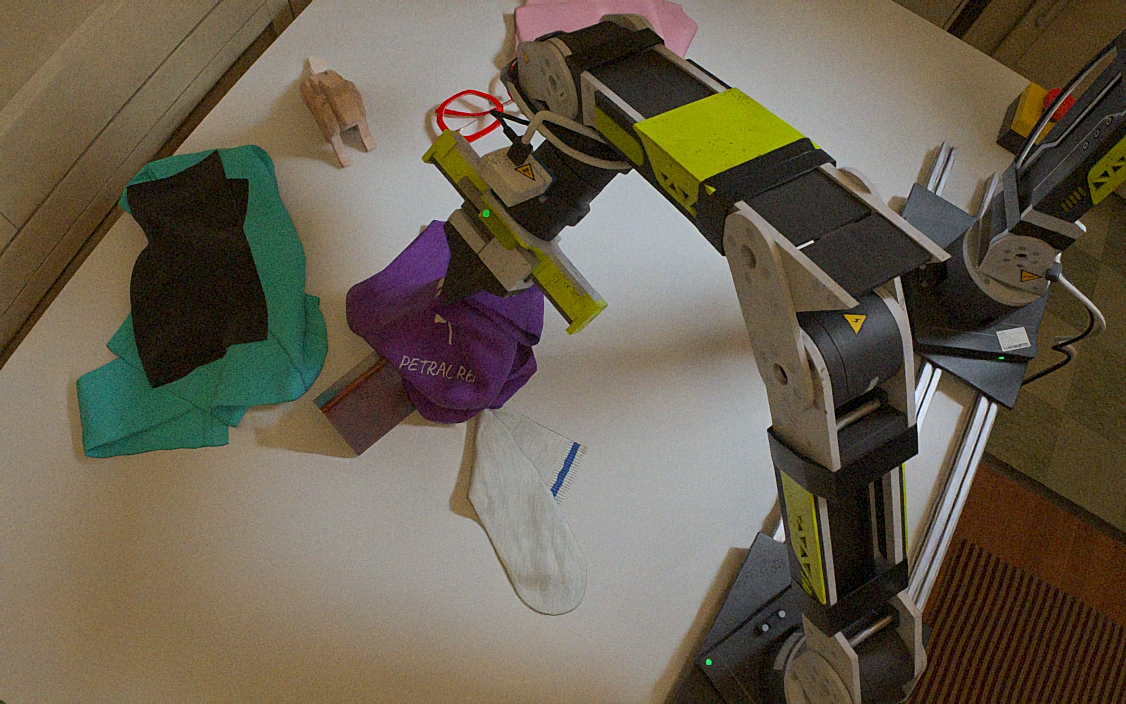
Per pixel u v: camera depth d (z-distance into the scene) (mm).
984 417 751
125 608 638
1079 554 1603
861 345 375
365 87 824
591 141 545
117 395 688
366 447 696
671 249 795
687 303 778
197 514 671
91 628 630
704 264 793
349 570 669
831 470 398
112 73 730
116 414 677
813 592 475
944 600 1536
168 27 770
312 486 689
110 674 620
